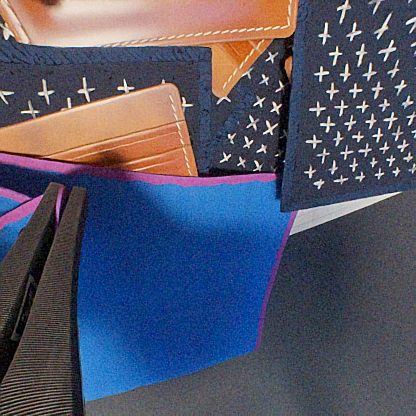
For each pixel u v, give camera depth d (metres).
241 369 0.223
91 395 0.176
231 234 0.147
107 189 0.109
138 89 0.098
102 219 0.117
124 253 0.132
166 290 0.160
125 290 0.152
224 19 0.091
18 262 0.052
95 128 0.100
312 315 0.211
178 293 0.164
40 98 0.093
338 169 0.131
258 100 0.123
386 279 0.215
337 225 0.173
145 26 0.088
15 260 0.052
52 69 0.088
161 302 0.164
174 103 0.101
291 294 0.194
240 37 0.095
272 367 0.233
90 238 0.122
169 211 0.122
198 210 0.126
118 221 0.119
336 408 0.311
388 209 0.179
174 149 0.108
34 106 0.094
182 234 0.132
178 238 0.133
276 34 0.096
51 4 0.081
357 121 0.122
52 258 0.055
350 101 0.117
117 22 0.086
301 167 0.125
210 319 0.180
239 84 0.115
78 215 0.065
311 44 0.101
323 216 0.167
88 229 0.119
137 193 0.113
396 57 0.113
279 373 0.241
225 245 0.151
